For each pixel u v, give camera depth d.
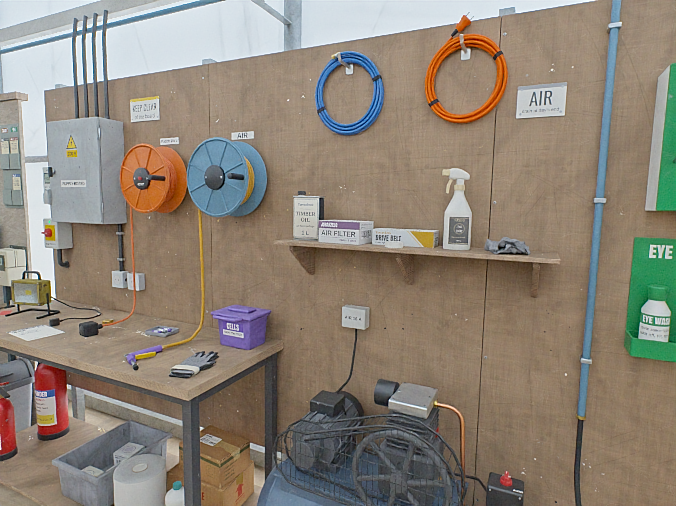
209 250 1.992
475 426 1.524
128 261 2.243
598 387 1.343
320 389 1.795
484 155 1.427
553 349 1.390
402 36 1.509
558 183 1.339
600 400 1.344
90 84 2.244
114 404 2.865
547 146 1.343
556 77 1.315
